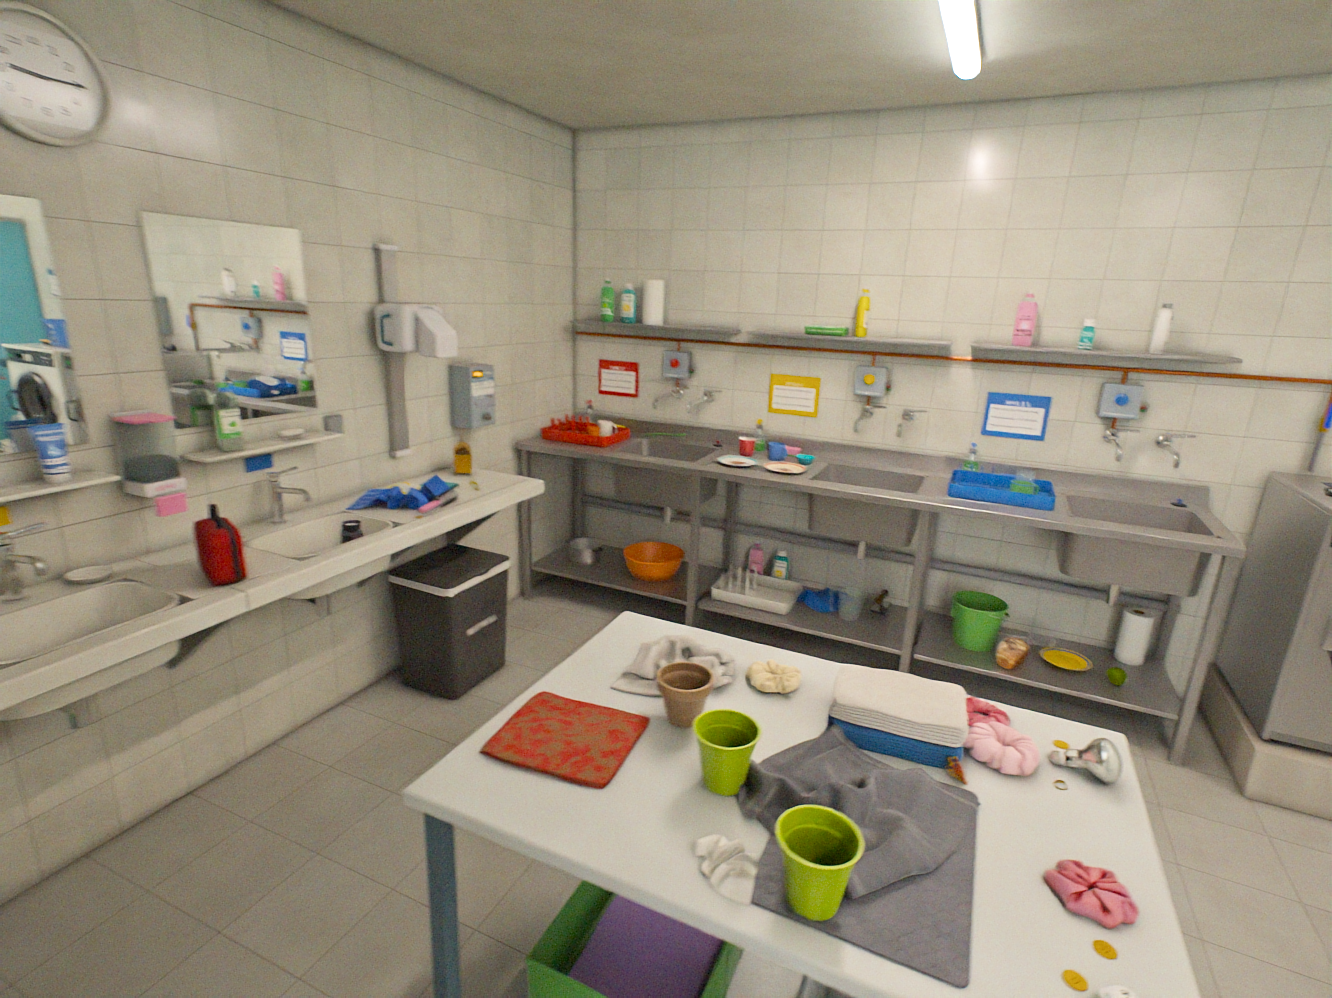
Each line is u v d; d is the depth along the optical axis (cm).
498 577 307.9
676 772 127.0
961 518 344.6
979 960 93.8
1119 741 142.0
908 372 338.9
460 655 294.0
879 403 347.9
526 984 155.8
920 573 300.4
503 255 344.1
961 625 318.0
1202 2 200.0
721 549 403.9
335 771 252.9
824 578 381.7
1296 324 276.5
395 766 256.4
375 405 286.5
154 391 211.4
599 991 147.7
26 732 196.1
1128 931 99.3
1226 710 286.4
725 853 107.6
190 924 192.9
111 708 214.4
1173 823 245.2
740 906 100.1
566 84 297.7
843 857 100.7
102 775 215.3
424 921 195.5
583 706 143.6
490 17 227.7
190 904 198.9
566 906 155.7
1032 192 301.5
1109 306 299.6
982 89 283.8
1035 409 319.5
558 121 364.1
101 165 191.8
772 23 222.7
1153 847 114.8
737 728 126.4
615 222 383.9
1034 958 94.5
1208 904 213.0
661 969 153.0
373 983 178.3
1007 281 312.9
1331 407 273.9
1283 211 270.5
